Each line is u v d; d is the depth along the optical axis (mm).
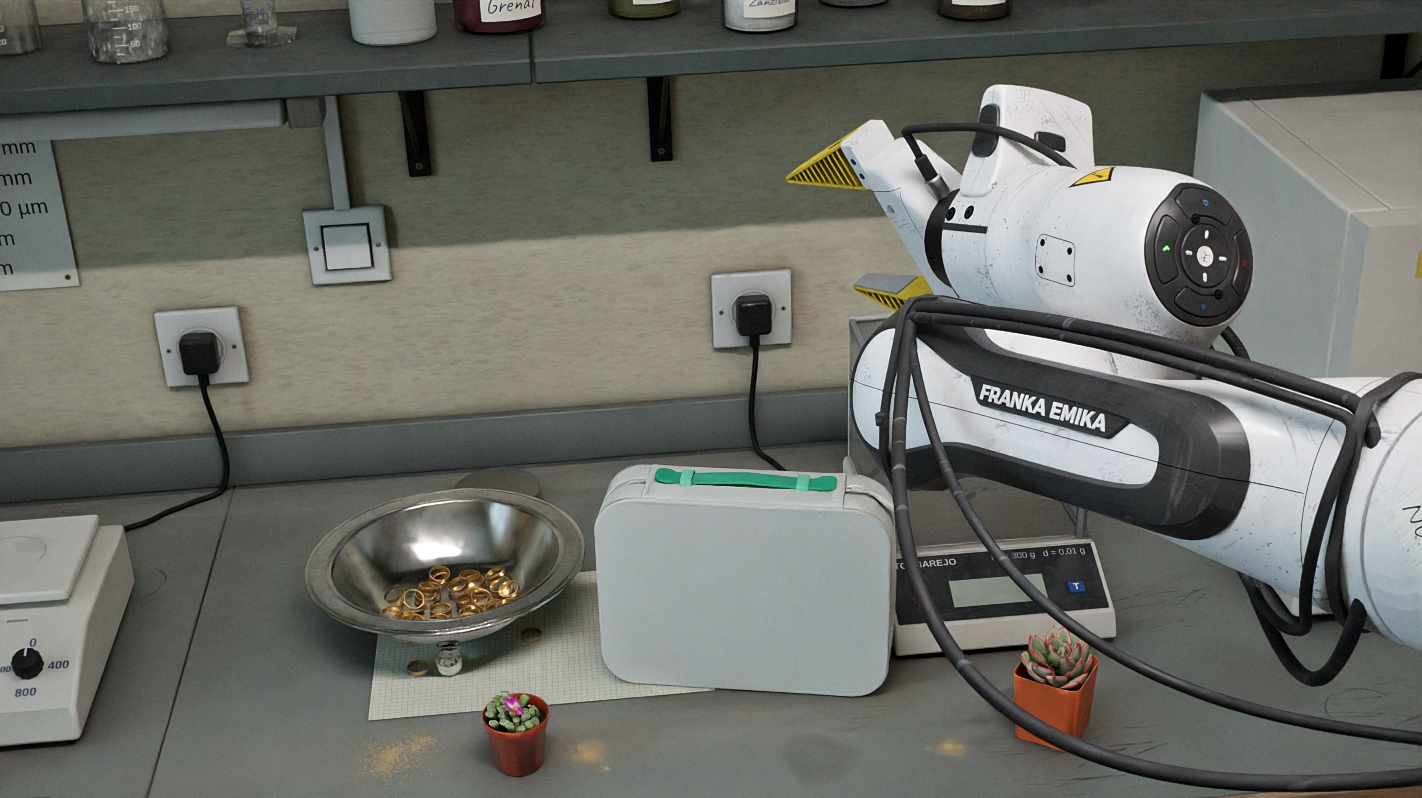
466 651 1595
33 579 1550
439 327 1847
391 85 1506
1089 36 1552
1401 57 1823
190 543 1782
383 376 1865
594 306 1855
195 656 1602
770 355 1902
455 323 1847
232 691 1552
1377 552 683
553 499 1841
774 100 1777
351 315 1831
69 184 1738
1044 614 1568
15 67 1534
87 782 1444
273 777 1443
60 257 1768
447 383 1876
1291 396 714
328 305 1823
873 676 1505
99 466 1858
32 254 1763
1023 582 765
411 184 1776
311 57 1535
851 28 1570
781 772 1431
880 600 1470
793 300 1876
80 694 1488
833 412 1923
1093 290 891
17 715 1468
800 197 1826
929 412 833
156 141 1729
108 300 1795
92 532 1626
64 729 1475
